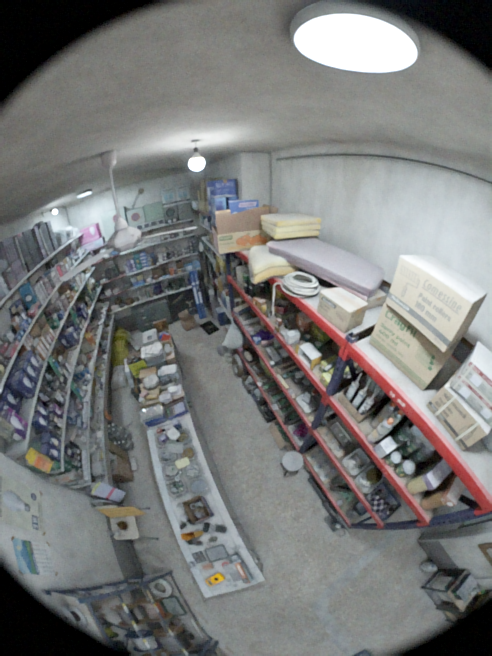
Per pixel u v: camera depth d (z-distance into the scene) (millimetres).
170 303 4844
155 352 2661
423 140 590
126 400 3302
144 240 3581
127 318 4605
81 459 1412
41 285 1438
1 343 901
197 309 4981
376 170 1108
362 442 1137
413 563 1095
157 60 152
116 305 3999
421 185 870
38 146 247
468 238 744
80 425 1678
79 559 577
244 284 2350
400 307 779
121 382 3487
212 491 1684
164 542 1602
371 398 1088
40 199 1018
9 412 657
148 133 738
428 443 830
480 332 838
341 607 848
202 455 1984
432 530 1396
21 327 1044
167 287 4485
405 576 971
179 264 4337
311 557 1534
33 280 1557
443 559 842
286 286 1433
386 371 897
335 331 1128
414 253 1155
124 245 1230
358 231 1546
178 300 4908
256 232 2049
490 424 427
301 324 1889
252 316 3139
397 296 780
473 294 493
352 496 1846
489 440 480
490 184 446
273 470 2530
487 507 299
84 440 1566
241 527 1837
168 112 529
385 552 1381
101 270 3607
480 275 751
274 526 1911
